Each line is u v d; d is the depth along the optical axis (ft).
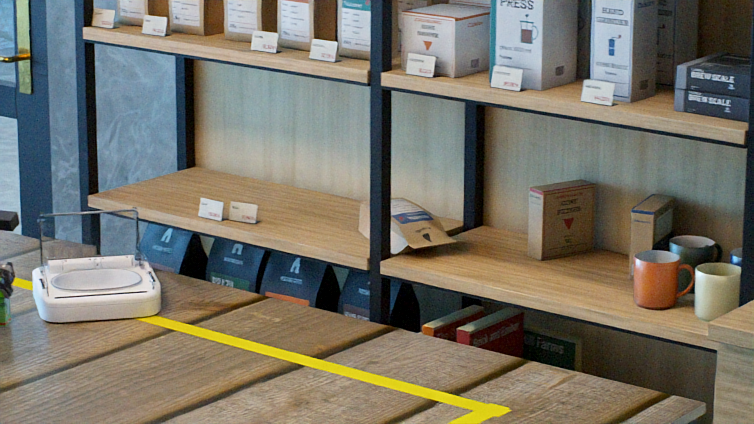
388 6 12.315
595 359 13.146
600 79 11.638
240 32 13.321
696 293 11.509
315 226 13.442
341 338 12.321
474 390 11.443
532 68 11.857
